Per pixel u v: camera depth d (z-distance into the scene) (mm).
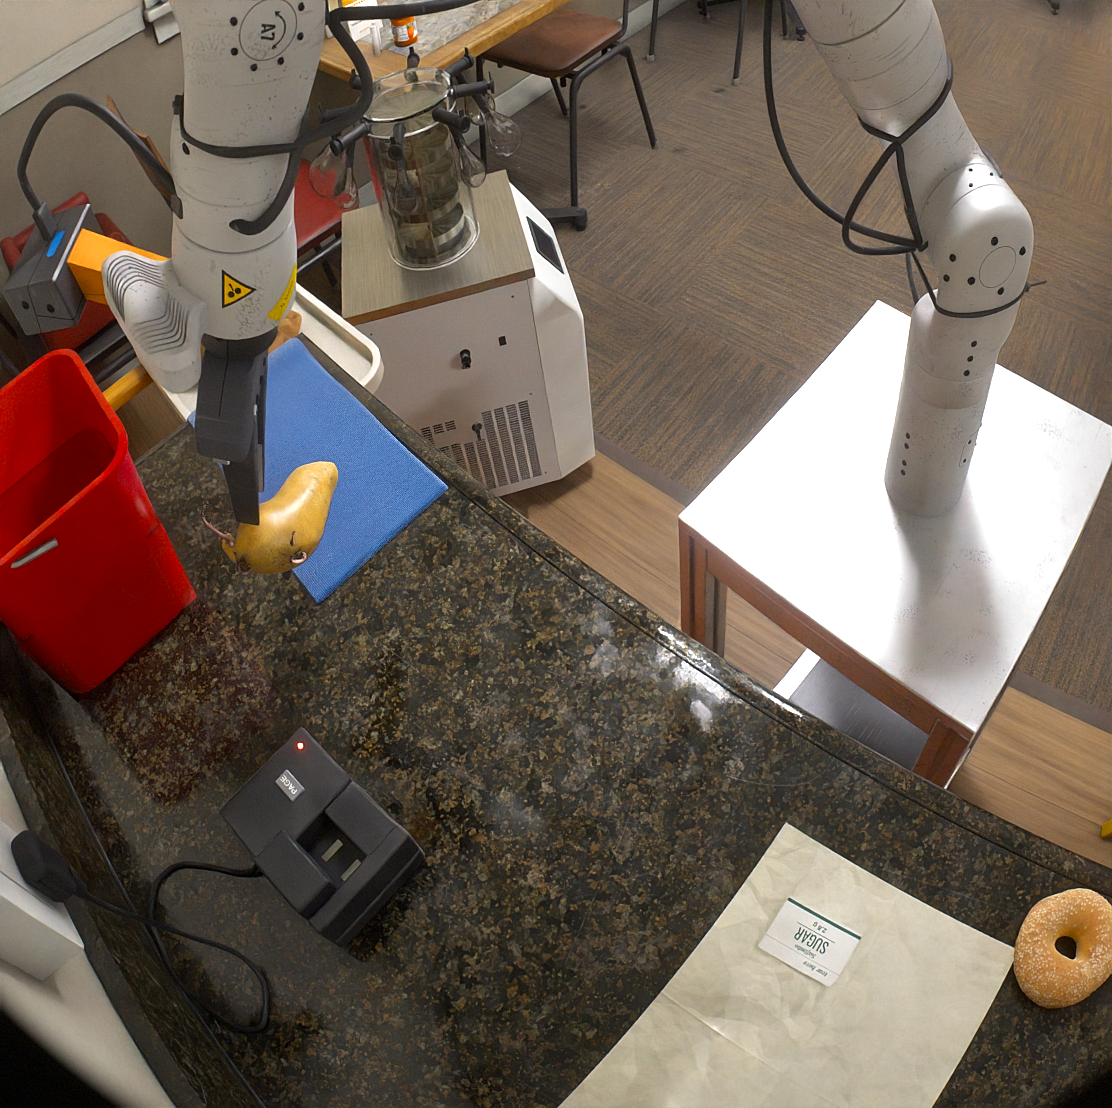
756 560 768
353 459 815
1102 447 787
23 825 388
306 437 843
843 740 544
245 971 406
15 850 274
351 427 850
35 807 405
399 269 1618
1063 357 1993
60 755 531
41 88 1865
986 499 772
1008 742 1243
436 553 722
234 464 490
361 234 1726
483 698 603
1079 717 1234
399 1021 388
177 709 586
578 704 594
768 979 399
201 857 478
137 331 382
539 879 479
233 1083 319
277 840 446
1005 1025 327
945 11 3780
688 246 2585
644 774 540
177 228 399
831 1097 320
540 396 1730
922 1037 339
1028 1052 304
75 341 1668
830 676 1209
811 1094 325
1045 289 2211
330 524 750
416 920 453
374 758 561
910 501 771
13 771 425
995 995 347
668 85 3427
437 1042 377
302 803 490
